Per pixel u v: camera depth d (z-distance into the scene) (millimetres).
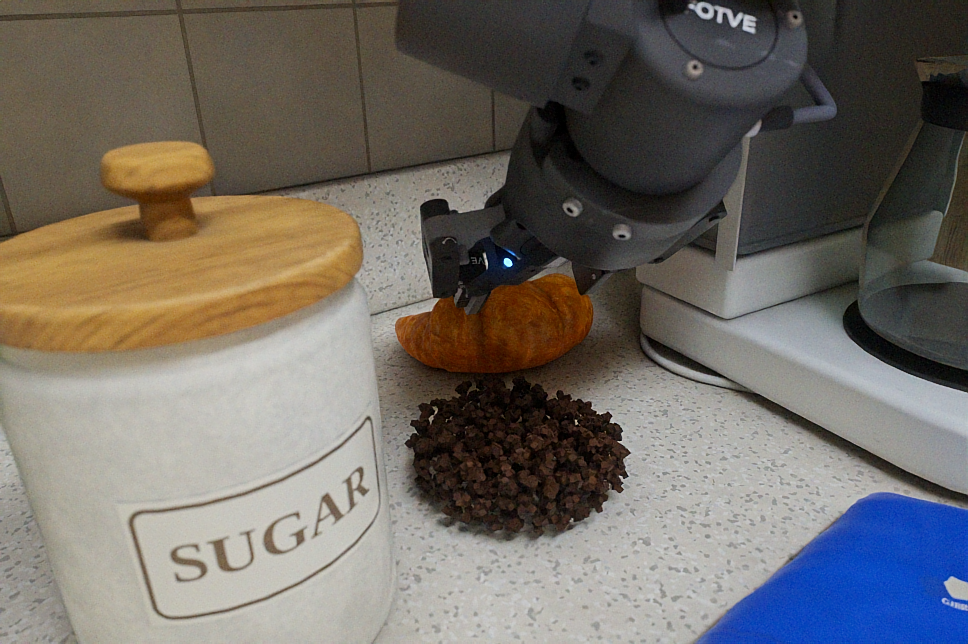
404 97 505
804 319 405
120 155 199
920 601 253
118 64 398
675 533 307
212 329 177
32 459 193
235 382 185
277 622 217
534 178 253
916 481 334
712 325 414
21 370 185
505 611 271
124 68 400
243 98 442
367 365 230
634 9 193
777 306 423
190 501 192
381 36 481
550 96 220
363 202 497
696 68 188
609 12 187
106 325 170
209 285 181
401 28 197
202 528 196
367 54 479
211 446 188
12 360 186
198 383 182
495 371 435
